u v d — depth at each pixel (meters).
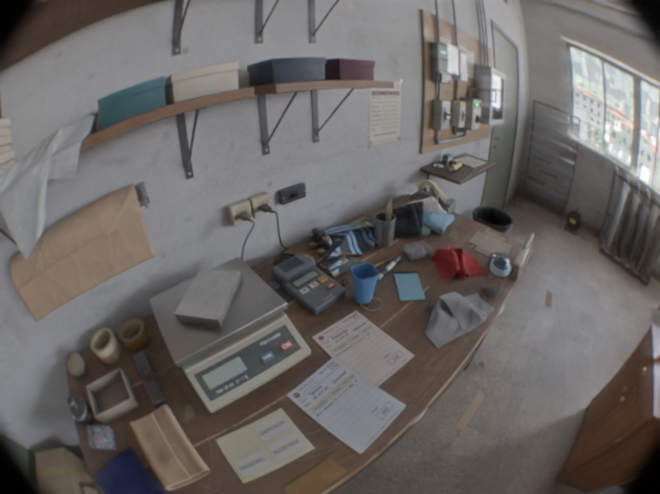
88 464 0.249
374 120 1.095
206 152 0.713
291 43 0.715
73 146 0.282
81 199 0.492
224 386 0.531
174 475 0.327
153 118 0.382
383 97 1.072
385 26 0.901
